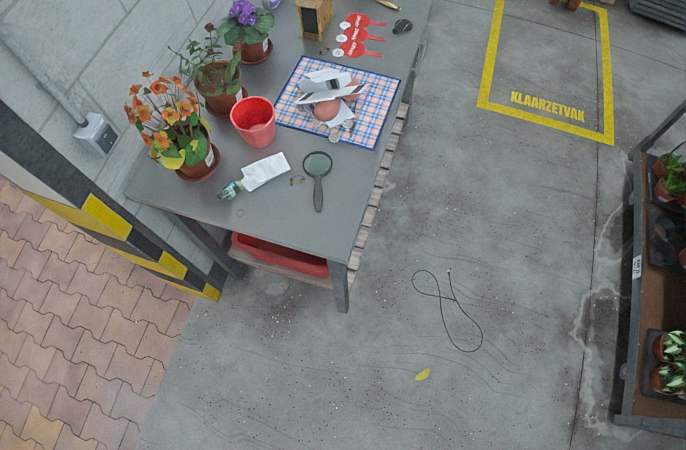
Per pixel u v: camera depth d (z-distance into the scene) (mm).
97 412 1567
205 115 1052
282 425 1552
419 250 1836
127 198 995
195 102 786
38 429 1530
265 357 1661
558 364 1618
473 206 1919
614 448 1468
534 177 1978
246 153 999
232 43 1013
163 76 775
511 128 2100
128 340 1692
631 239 1834
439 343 1670
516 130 2094
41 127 681
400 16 1192
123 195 977
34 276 1815
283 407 1580
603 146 2051
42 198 862
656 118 2131
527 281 1766
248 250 1427
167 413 1570
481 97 2185
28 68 602
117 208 959
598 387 1571
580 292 1739
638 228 1656
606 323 1678
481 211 1908
